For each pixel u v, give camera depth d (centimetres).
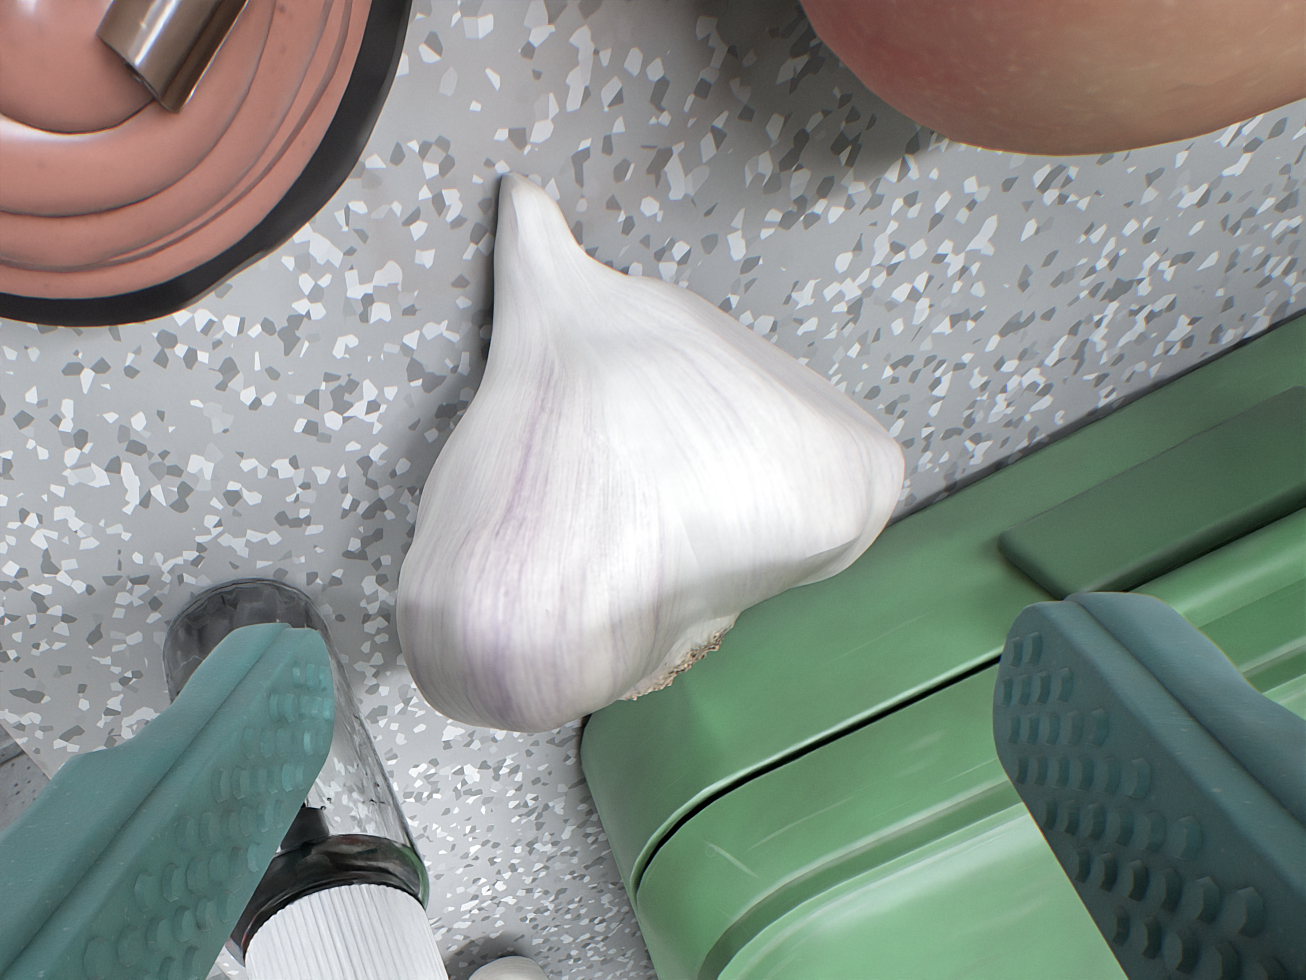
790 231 14.7
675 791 17.5
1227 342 18.1
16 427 14.1
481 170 13.1
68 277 9.4
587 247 14.2
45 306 9.7
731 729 17.5
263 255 10.0
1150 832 7.1
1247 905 6.0
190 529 15.9
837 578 18.7
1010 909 16.0
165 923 8.0
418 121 12.5
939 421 17.8
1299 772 6.4
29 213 7.6
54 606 16.3
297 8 7.3
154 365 13.9
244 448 15.1
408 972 11.8
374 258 13.6
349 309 14.0
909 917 15.5
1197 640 8.3
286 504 15.9
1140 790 7.3
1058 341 17.2
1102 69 8.3
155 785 8.6
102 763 8.9
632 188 13.7
